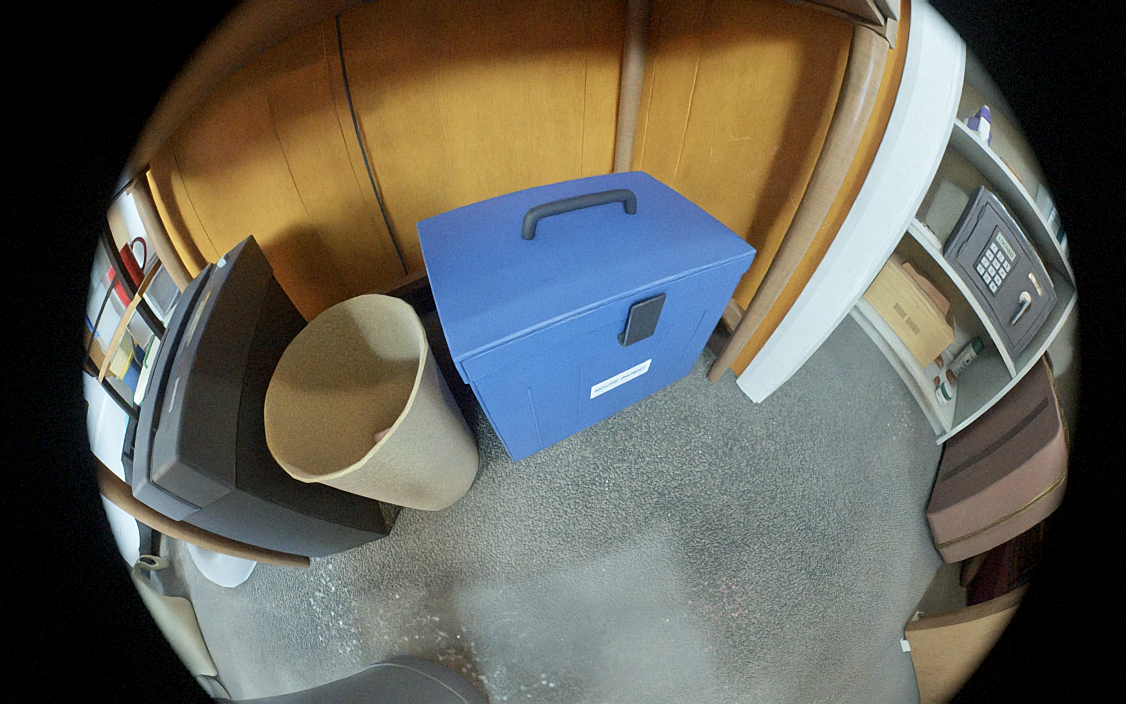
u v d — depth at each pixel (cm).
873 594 28.2
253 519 15.7
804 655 24.8
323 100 20.6
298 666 16.8
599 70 37.5
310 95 18.6
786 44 16.9
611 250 29.0
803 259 33.4
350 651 23.2
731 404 51.6
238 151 15.7
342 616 26.7
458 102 33.1
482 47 27.1
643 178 40.4
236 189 19.5
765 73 22.4
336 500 27.7
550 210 28.0
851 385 54.8
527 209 33.3
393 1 13.8
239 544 17.1
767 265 39.5
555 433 43.2
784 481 43.4
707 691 24.2
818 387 54.3
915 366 50.9
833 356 59.4
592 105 43.2
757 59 21.8
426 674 21.5
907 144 12.4
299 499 20.7
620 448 46.8
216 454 11.0
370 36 16.9
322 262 39.6
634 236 30.7
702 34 25.0
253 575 24.3
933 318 43.9
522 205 33.9
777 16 14.4
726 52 24.4
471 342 22.2
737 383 54.1
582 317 25.2
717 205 42.7
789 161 28.0
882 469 42.9
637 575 36.0
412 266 51.9
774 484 43.2
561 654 29.0
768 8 14.2
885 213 19.3
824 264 29.8
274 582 25.6
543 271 26.8
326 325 27.0
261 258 23.5
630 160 49.6
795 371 52.2
